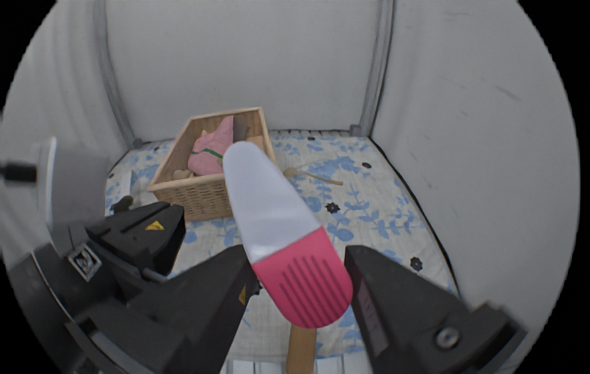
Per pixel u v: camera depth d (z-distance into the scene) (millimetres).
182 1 285
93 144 388
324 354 171
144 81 453
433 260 264
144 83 459
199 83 510
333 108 617
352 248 89
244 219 79
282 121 647
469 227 216
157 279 64
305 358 149
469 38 123
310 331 177
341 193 413
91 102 336
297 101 597
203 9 324
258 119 575
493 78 112
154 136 627
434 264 257
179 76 480
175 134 643
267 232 77
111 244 59
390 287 52
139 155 563
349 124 664
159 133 621
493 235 151
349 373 143
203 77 495
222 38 412
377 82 499
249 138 603
